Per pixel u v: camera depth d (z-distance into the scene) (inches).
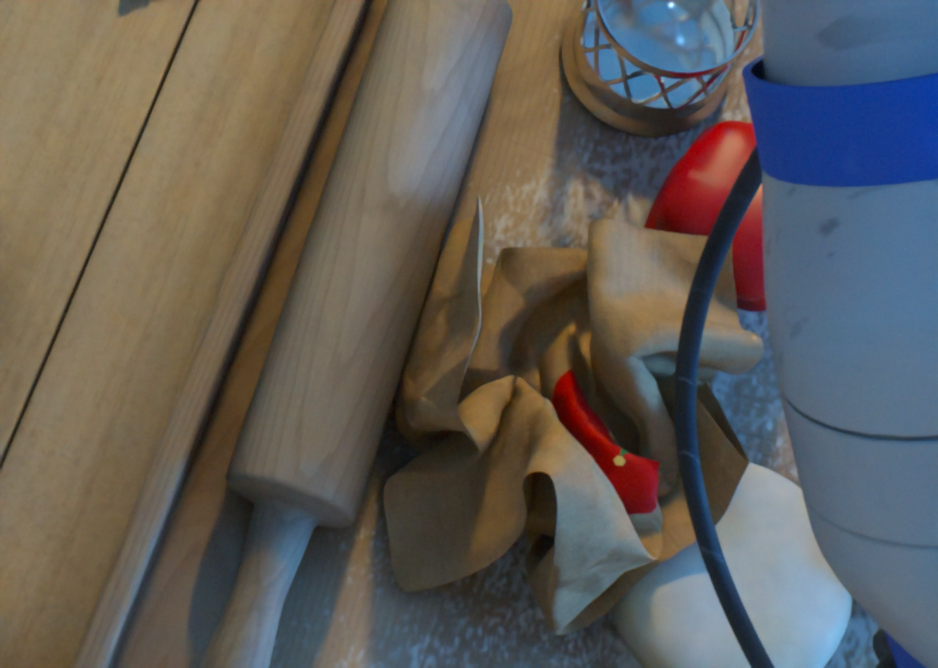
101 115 42.84
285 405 37.76
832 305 22.14
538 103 42.49
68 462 40.11
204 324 41.21
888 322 21.71
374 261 38.69
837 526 22.94
